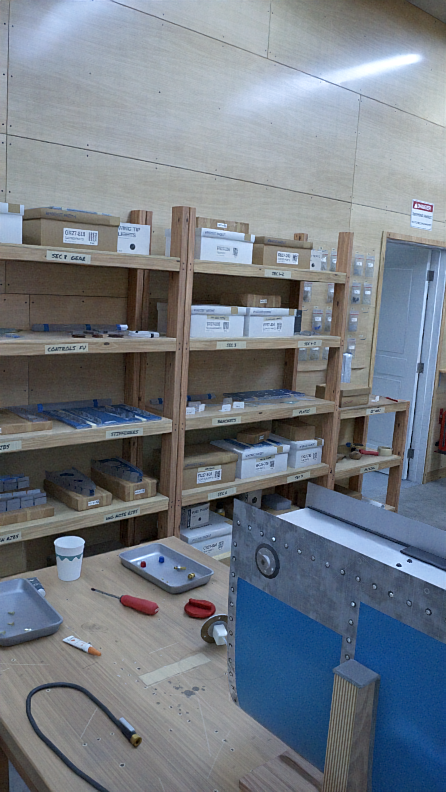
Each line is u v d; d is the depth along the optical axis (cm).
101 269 326.5
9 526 272.0
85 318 325.4
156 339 300.1
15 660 127.7
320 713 90.2
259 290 399.5
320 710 90.1
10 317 299.9
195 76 342.7
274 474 372.4
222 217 371.1
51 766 100.1
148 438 363.7
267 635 97.0
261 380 414.0
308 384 444.2
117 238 283.1
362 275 459.9
